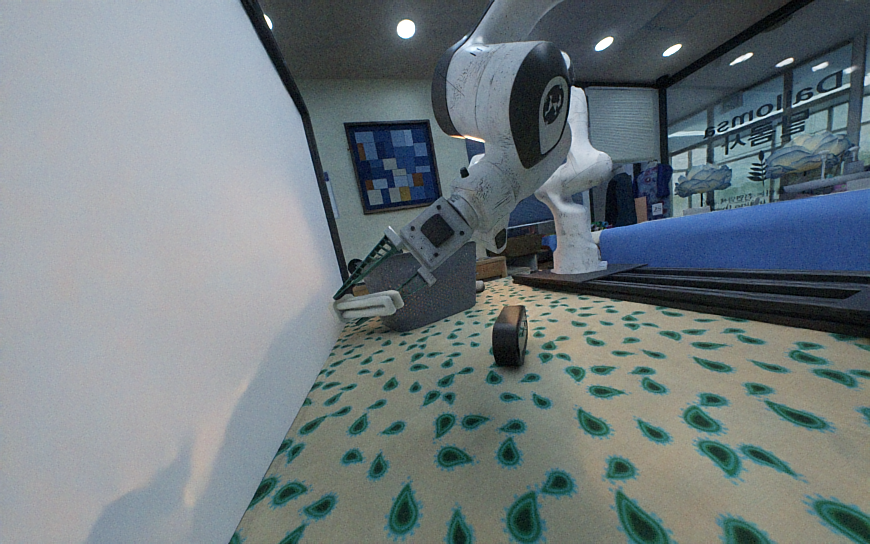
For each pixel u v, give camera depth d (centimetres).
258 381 27.3
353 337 68.3
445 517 17.7
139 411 14.5
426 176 229.8
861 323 28.2
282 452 27.5
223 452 20.1
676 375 28.2
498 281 117.1
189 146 24.4
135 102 18.9
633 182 311.0
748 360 28.3
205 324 21.4
